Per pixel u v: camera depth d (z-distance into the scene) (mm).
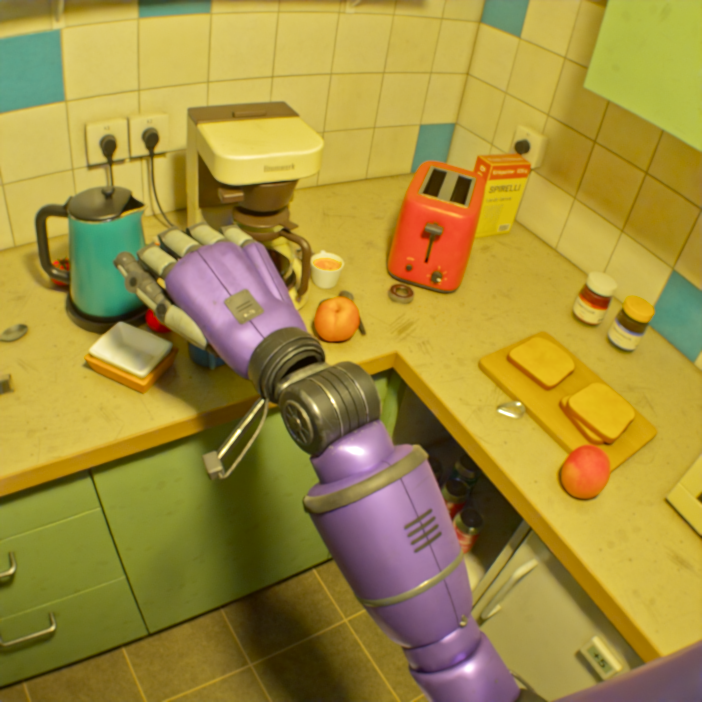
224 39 1100
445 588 574
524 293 1256
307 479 1250
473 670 574
